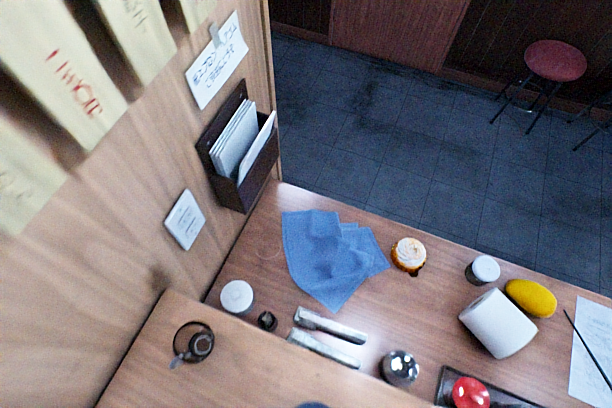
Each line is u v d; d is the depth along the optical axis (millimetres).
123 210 456
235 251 912
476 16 1957
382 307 846
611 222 1859
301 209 969
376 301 852
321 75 2364
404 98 2269
